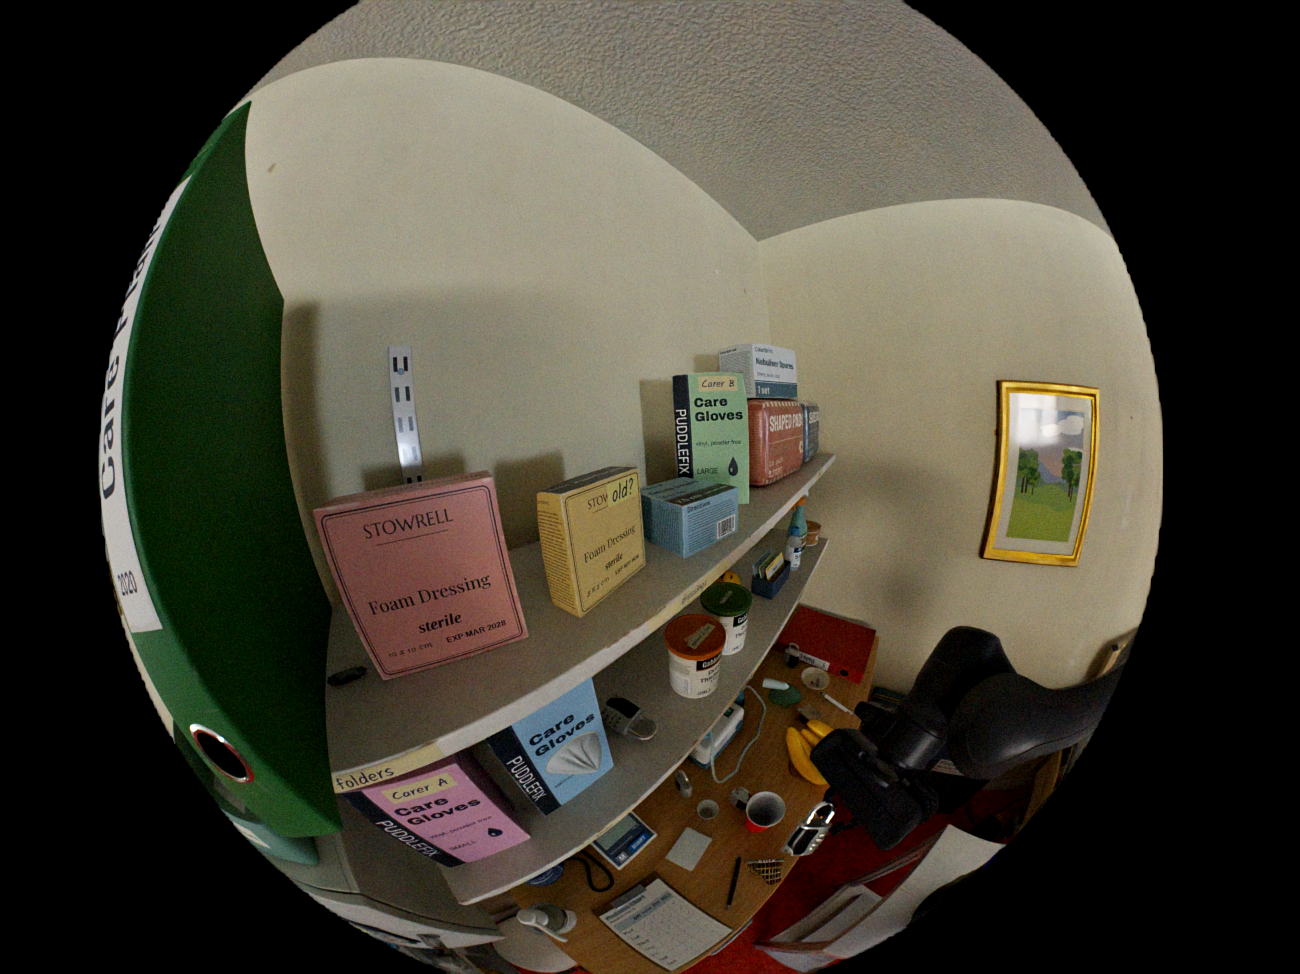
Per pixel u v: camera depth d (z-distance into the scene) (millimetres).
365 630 123
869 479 780
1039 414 323
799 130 348
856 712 241
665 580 257
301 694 71
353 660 136
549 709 212
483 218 282
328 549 112
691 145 451
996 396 434
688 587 242
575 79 258
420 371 266
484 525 167
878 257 601
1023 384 348
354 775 59
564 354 393
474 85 196
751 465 514
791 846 153
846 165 413
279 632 79
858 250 640
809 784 374
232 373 68
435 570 150
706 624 425
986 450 481
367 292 210
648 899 180
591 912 147
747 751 511
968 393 503
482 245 289
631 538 265
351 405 219
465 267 281
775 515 389
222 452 60
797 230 761
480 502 164
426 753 91
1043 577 307
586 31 150
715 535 320
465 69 170
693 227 592
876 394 722
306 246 146
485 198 276
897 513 719
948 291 473
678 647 385
